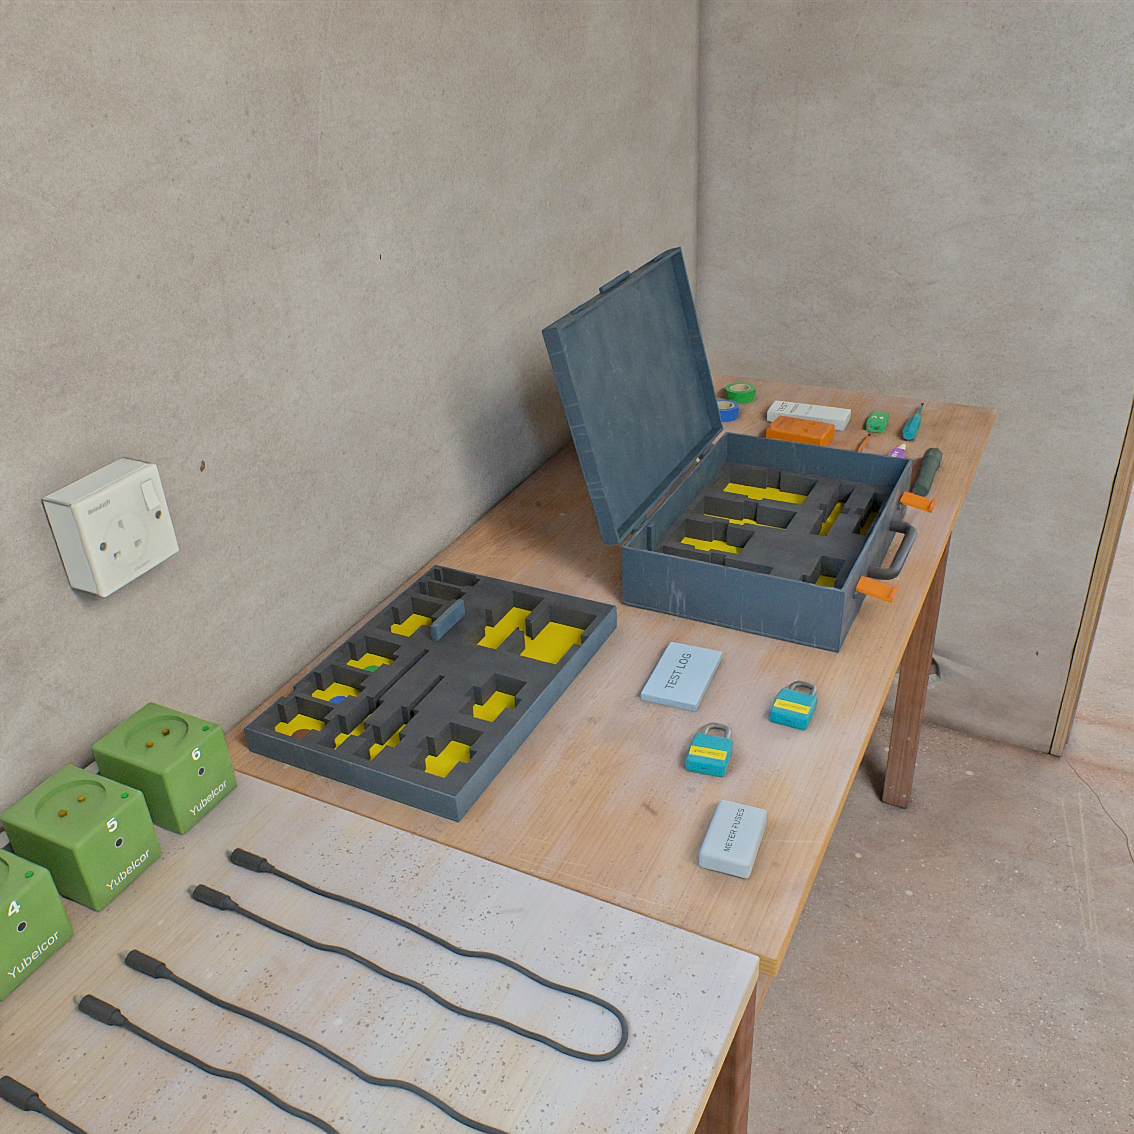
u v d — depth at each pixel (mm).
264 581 1110
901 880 1945
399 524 1314
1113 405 1841
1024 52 1656
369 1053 700
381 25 1105
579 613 1208
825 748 1031
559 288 1571
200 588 1028
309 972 758
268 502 1092
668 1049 693
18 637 855
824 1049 1658
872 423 1667
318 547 1180
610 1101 663
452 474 1403
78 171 823
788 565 1260
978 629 2158
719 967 746
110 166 847
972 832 2041
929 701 2296
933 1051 1647
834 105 1815
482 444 1458
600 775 1012
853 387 2036
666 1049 693
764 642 1190
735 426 1717
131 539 886
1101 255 1740
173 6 870
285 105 1006
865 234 1892
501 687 1118
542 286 1524
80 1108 675
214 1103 674
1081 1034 1661
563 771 1019
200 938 789
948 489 1492
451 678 1107
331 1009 730
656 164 1799
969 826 2054
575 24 1463
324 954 771
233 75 942
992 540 2055
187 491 989
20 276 796
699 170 1972
